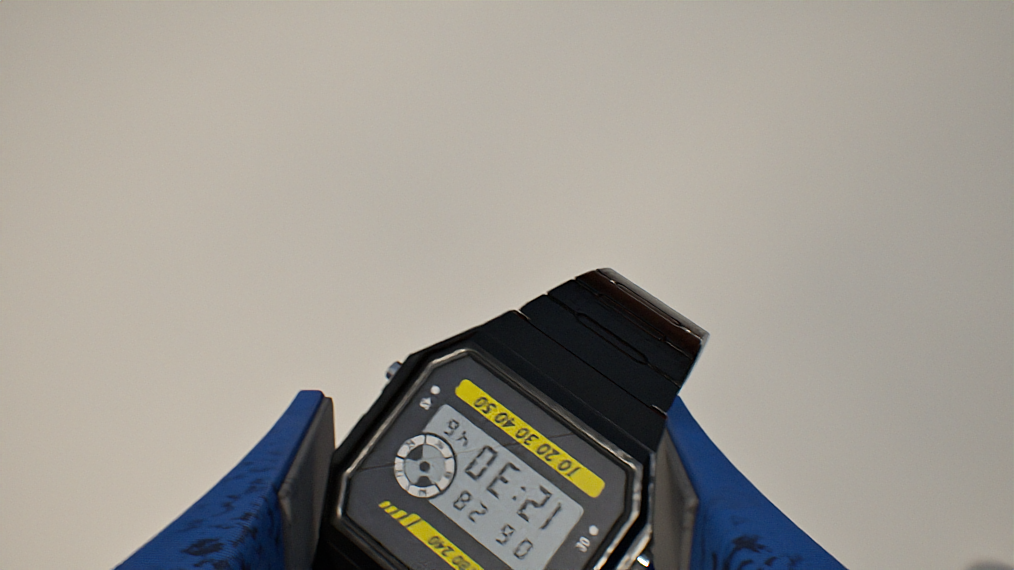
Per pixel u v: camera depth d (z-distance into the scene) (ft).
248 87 1.717
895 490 1.521
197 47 1.742
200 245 1.575
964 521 1.512
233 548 0.259
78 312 1.504
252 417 1.462
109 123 1.655
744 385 1.571
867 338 1.633
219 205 1.610
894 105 1.857
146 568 0.247
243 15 1.784
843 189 1.760
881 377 1.604
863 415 1.571
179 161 1.638
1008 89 1.906
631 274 1.637
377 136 1.702
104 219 1.577
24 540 1.352
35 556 1.345
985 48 1.946
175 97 1.692
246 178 1.638
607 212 1.685
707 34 1.884
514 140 1.729
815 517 1.489
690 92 1.818
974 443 1.571
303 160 1.665
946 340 1.647
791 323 1.630
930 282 1.694
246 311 1.534
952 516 1.513
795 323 1.630
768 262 1.676
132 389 1.461
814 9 1.942
